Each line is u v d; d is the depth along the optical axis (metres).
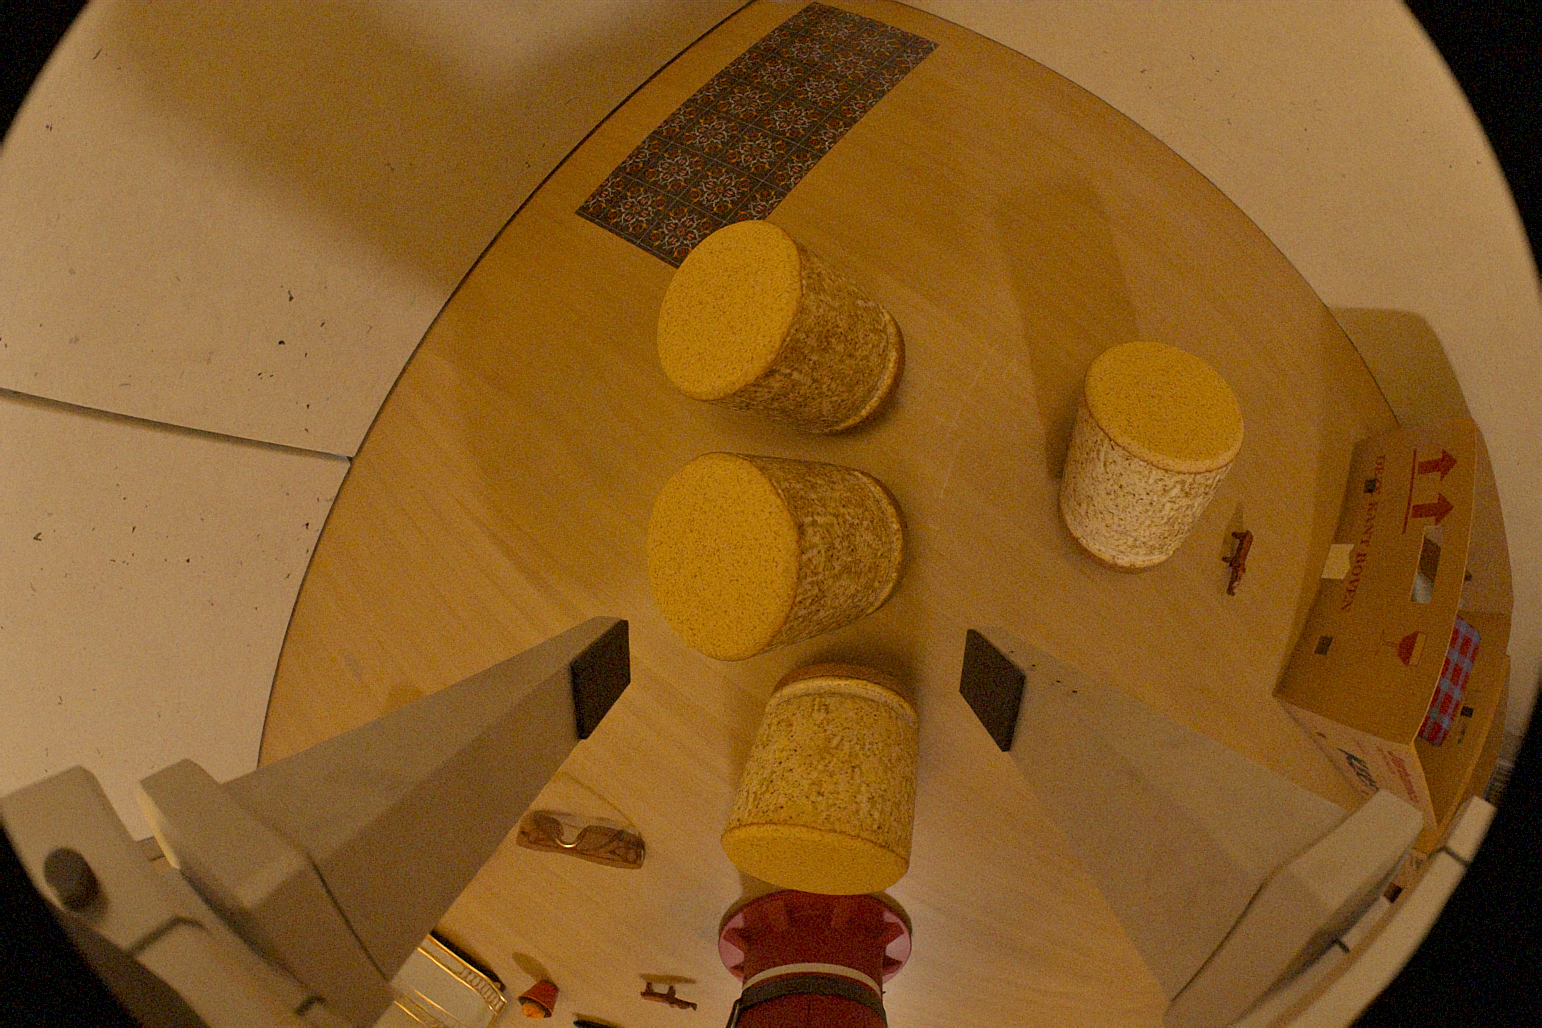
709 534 0.283
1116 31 0.298
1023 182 0.422
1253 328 0.364
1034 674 0.082
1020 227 0.419
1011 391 0.410
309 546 0.504
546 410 0.476
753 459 0.279
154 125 0.095
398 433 0.508
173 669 0.318
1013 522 0.401
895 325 0.355
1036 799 0.370
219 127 0.153
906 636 0.407
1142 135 0.400
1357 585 0.252
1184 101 0.312
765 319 0.267
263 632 0.473
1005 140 0.428
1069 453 0.328
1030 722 0.079
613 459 0.460
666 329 0.328
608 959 0.414
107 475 0.188
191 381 0.256
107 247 0.112
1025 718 0.081
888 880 0.244
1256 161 0.290
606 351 0.471
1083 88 0.416
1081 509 0.318
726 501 0.274
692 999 0.394
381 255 0.387
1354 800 0.239
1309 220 0.275
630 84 0.483
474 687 0.074
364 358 0.446
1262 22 0.130
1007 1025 0.322
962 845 0.376
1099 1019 0.289
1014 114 0.428
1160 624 0.366
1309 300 0.343
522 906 0.436
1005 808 0.374
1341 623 0.258
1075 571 0.387
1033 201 0.419
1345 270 0.266
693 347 0.306
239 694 0.453
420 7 0.222
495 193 0.458
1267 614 0.338
